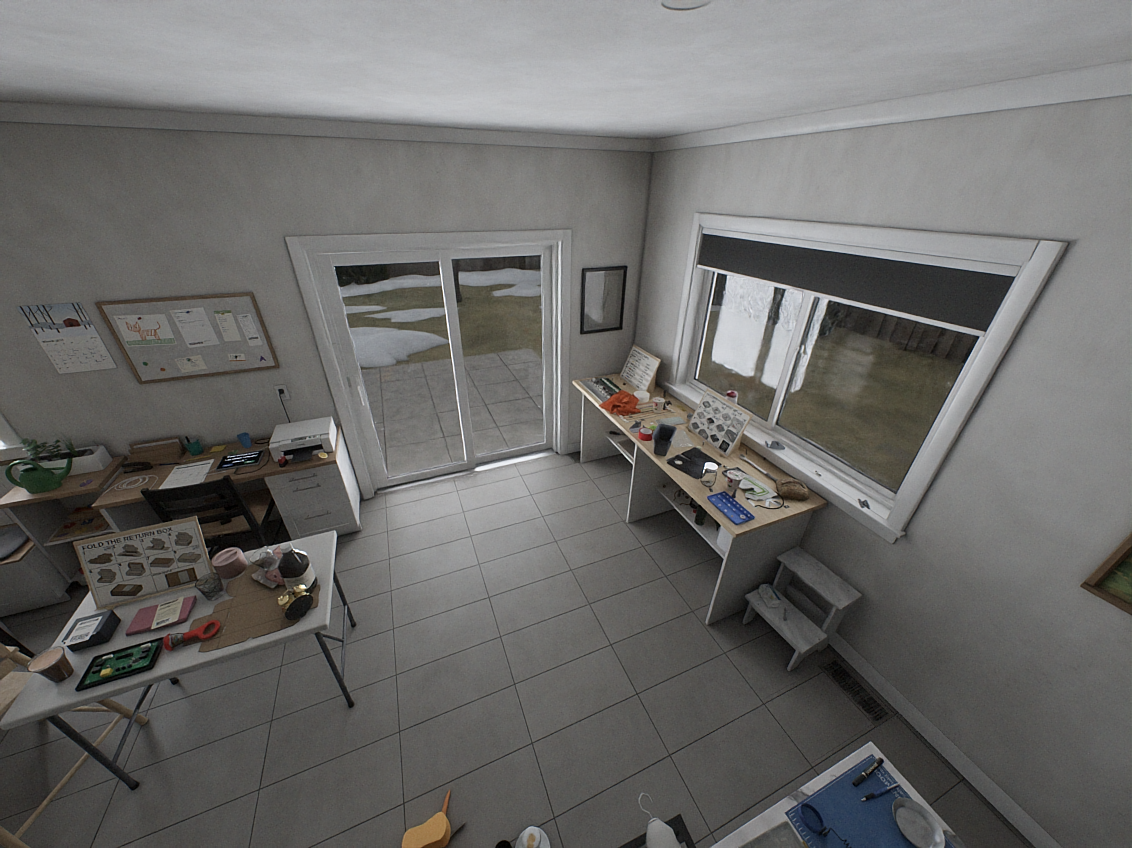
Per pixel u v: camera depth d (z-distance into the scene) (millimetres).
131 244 2342
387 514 3483
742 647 2498
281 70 1359
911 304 1825
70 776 1818
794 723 2144
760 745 2058
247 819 1800
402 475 3793
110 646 1709
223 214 2432
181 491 2387
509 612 2689
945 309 1721
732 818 1818
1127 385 1308
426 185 2751
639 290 3740
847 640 2416
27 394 2470
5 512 2681
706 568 3018
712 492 2428
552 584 2883
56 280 2294
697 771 1963
